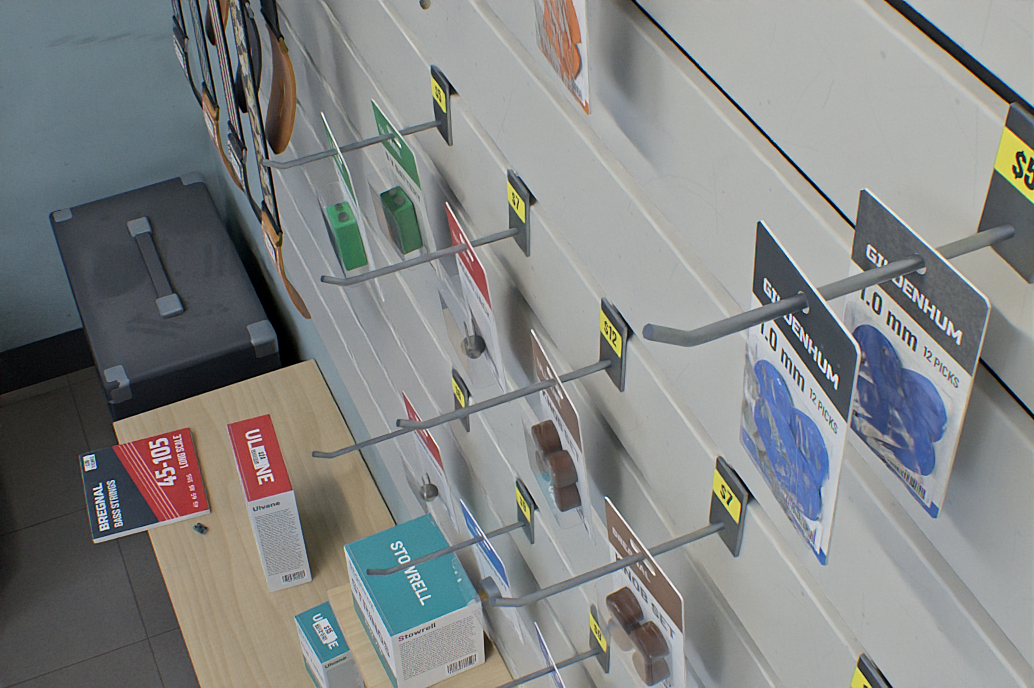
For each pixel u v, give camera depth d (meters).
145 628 2.229
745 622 0.757
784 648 0.718
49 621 2.241
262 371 2.104
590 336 0.850
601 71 0.713
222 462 1.920
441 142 1.020
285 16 1.423
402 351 1.364
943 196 0.474
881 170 0.504
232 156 1.372
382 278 1.348
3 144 2.273
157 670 2.173
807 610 0.678
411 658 1.298
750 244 0.619
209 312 2.103
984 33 0.427
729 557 0.751
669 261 0.707
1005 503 0.494
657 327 0.399
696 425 0.749
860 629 0.631
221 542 1.823
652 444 0.808
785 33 0.537
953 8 0.437
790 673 0.721
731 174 0.615
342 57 1.227
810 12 0.515
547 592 0.709
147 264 2.167
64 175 2.360
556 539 1.073
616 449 0.871
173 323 2.088
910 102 0.475
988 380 0.492
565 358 0.907
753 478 0.692
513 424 1.072
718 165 0.624
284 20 1.418
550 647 1.177
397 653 1.283
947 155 0.465
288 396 2.005
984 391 0.489
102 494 1.872
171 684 2.155
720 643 0.802
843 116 0.517
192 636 1.720
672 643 0.744
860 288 0.424
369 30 1.113
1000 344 0.469
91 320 2.097
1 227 2.373
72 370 2.637
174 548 1.817
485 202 0.965
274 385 2.021
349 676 1.606
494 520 1.224
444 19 0.926
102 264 2.187
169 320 2.093
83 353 2.621
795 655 0.708
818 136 0.538
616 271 0.778
